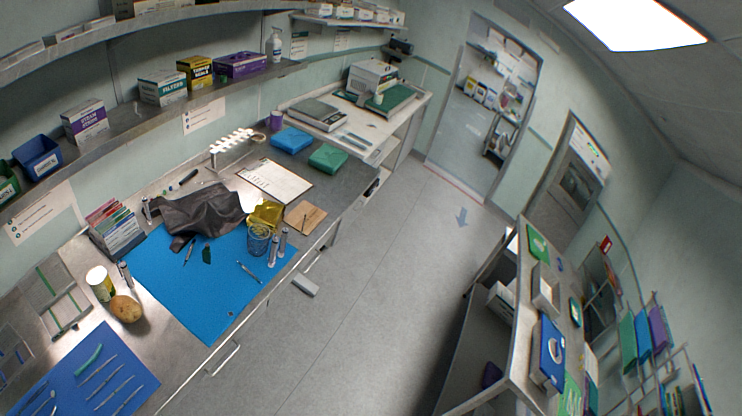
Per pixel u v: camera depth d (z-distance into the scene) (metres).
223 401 1.710
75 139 0.789
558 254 1.184
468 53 4.984
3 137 0.716
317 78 1.861
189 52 1.047
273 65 1.219
